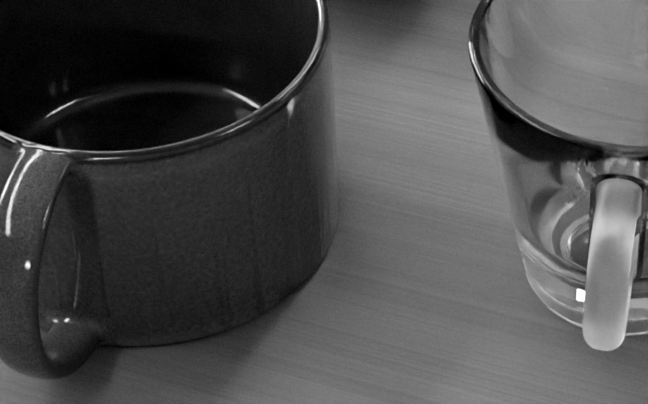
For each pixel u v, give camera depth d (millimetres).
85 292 387
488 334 395
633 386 383
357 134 443
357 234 419
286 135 377
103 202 369
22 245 356
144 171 364
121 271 381
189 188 369
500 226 418
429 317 399
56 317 394
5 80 427
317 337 397
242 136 368
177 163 364
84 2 431
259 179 378
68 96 444
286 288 402
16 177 360
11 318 360
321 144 393
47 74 437
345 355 393
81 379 391
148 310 389
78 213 372
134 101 446
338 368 390
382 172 433
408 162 435
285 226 391
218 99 445
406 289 406
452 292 404
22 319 360
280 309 403
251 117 368
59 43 434
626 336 393
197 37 440
